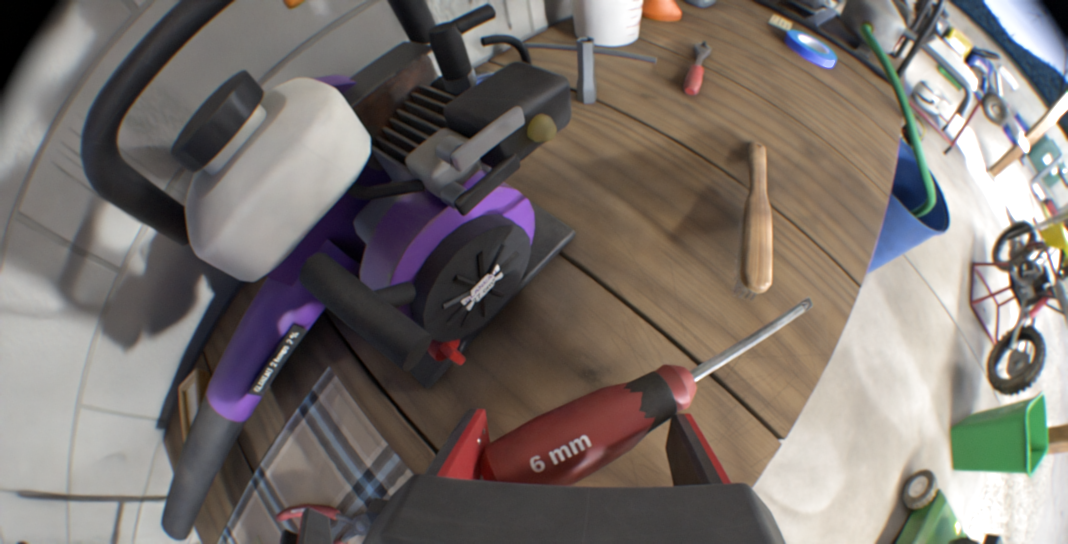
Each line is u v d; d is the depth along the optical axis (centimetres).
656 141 37.3
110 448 24.9
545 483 12.9
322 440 32.8
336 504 31.0
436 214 18.1
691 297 32.4
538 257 33.6
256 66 20.6
